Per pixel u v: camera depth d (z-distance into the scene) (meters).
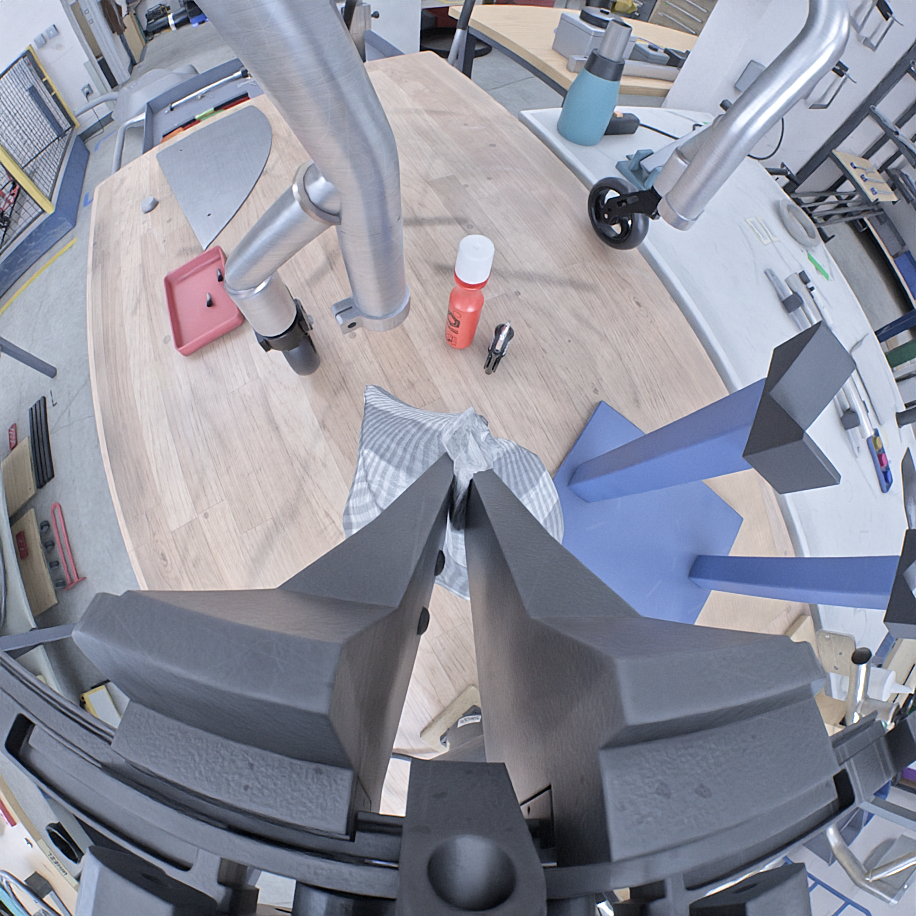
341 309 0.227
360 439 0.135
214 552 0.370
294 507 0.386
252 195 0.454
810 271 0.532
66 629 0.844
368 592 0.050
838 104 0.567
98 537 1.155
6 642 0.549
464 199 0.472
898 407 0.507
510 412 0.421
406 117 0.503
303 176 0.131
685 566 0.393
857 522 0.442
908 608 0.119
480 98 0.528
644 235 0.411
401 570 0.055
